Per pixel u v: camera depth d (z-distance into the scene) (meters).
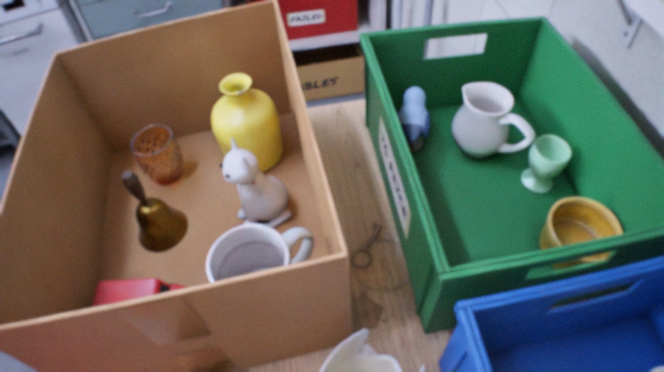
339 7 1.696
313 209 0.565
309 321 0.381
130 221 0.568
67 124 0.509
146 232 0.521
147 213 0.505
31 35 1.294
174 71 0.573
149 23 1.450
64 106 0.508
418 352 0.449
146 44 0.531
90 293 0.483
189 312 0.311
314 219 0.555
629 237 0.351
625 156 0.449
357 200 0.578
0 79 1.449
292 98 0.570
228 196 0.586
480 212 0.550
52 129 0.468
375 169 0.609
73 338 0.309
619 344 0.431
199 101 0.623
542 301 0.334
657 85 0.455
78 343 0.317
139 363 0.373
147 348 0.350
